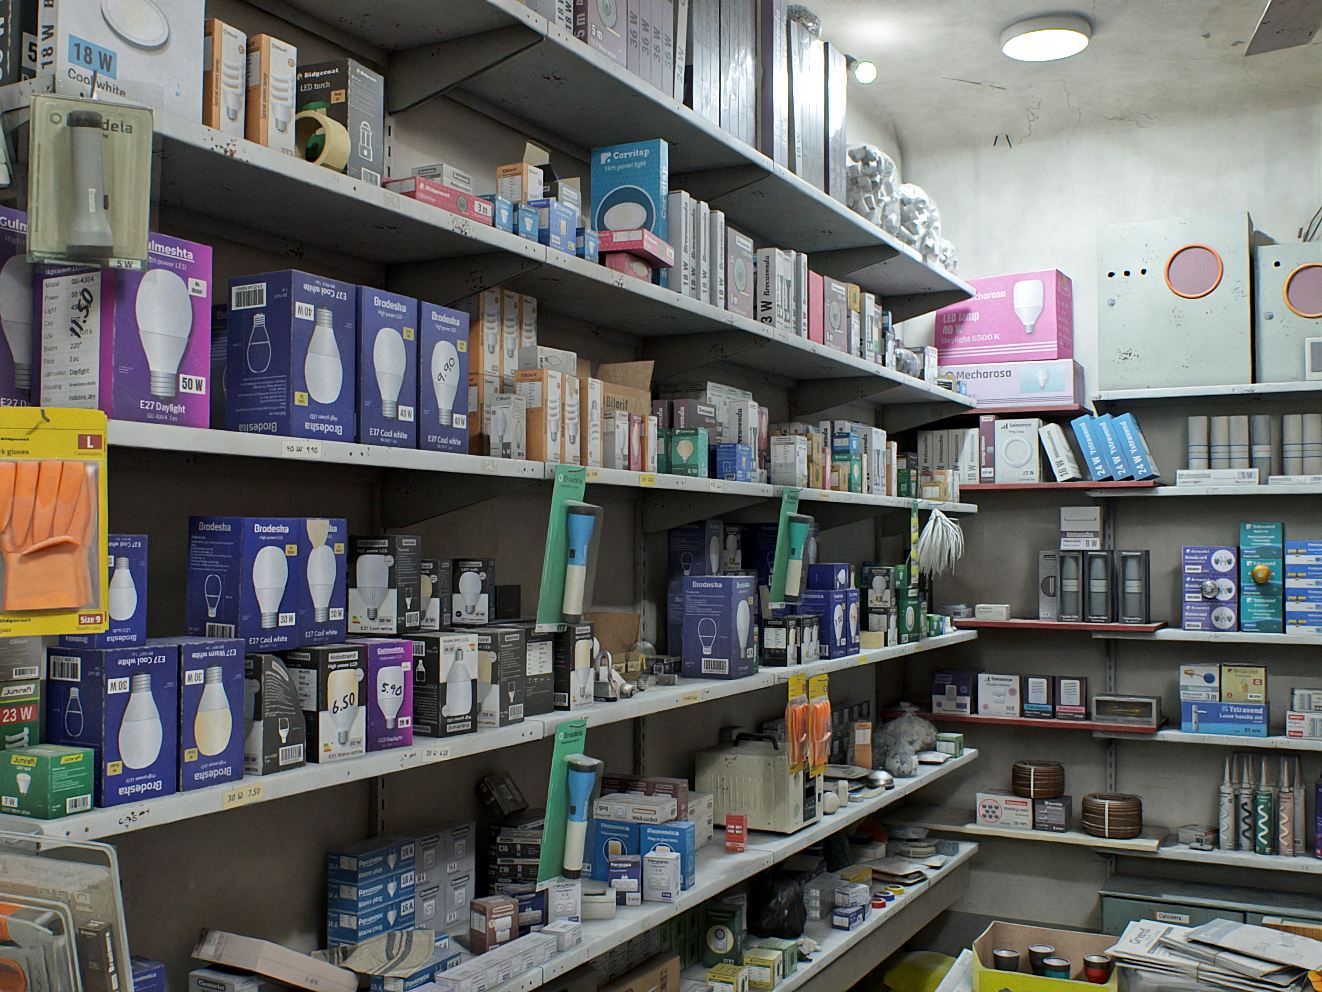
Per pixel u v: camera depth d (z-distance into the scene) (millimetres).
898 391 4587
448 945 2347
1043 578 4846
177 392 1640
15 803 1498
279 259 2304
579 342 3167
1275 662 4635
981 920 5097
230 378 1887
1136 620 4589
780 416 4220
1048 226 5059
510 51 2397
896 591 4131
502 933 2380
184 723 1653
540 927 2488
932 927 5187
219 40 1765
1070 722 4626
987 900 5088
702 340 3319
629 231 2598
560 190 2537
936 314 4991
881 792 3942
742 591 3100
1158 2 4007
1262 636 4384
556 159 3089
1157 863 4799
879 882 4237
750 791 3398
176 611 2096
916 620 4248
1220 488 4461
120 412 1563
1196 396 4767
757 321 3157
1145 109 4858
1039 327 4792
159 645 1625
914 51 4430
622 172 2850
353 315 1939
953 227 5236
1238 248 4501
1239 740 4407
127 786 1574
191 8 1705
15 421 1357
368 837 2485
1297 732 4345
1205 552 4528
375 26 2399
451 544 2721
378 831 2481
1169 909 4472
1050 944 2653
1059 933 2646
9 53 1557
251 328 1870
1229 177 4755
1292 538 4622
